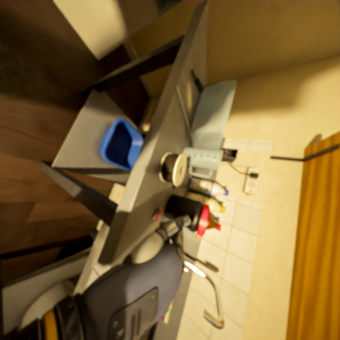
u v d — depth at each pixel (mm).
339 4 450
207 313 318
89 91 610
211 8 556
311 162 468
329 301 303
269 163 570
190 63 233
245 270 488
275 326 410
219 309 342
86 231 920
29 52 473
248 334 433
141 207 185
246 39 619
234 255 520
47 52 517
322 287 326
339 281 294
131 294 73
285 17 516
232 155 470
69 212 766
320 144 448
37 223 626
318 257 355
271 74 707
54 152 622
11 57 438
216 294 397
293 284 413
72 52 594
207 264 557
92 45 634
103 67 749
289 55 625
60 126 619
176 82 200
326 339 291
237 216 560
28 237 606
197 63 274
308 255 387
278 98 645
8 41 425
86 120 571
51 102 566
